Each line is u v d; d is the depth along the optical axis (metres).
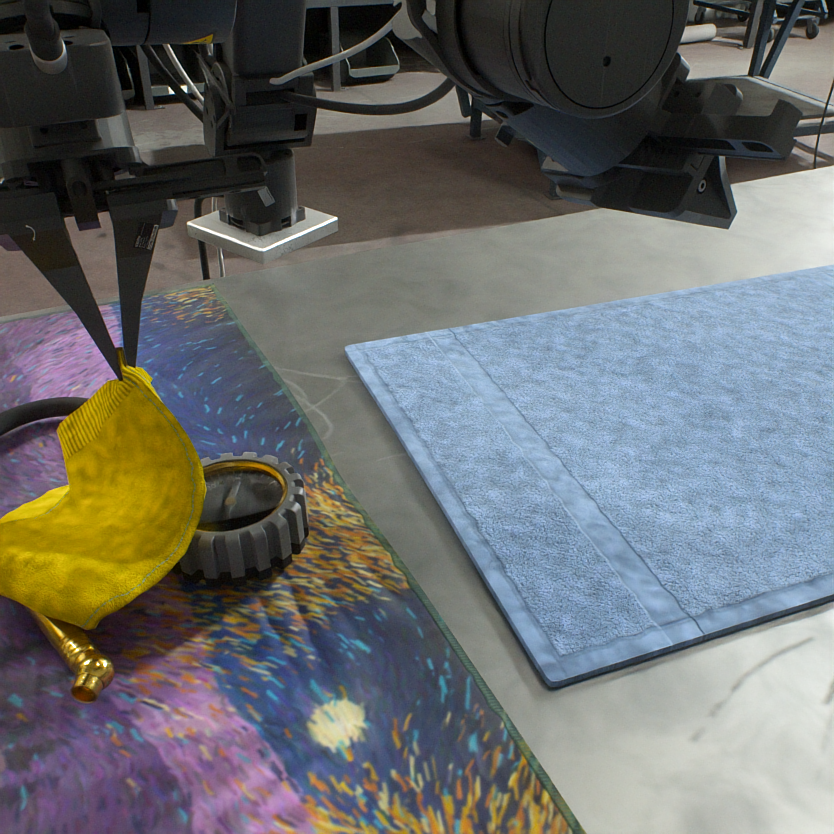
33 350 0.569
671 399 0.530
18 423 0.488
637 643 0.370
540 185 3.362
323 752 0.327
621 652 0.365
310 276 0.674
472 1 0.276
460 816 0.307
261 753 0.326
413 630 0.378
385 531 0.431
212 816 0.305
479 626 0.381
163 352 0.570
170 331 0.595
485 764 0.324
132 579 0.356
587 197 0.409
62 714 0.339
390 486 0.461
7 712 0.339
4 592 0.358
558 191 0.427
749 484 0.463
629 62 0.273
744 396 0.535
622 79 0.275
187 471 0.381
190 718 0.338
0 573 0.357
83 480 0.406
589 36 0.262
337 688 0.351
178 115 4.050
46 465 0.468
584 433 0.498
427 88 4.576
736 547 0.421
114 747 0.327
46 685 0.350
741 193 0.852
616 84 0.275
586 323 0.610
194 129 3.872
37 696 0.345
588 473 0.467
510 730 0.336
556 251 0.725
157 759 0.323
